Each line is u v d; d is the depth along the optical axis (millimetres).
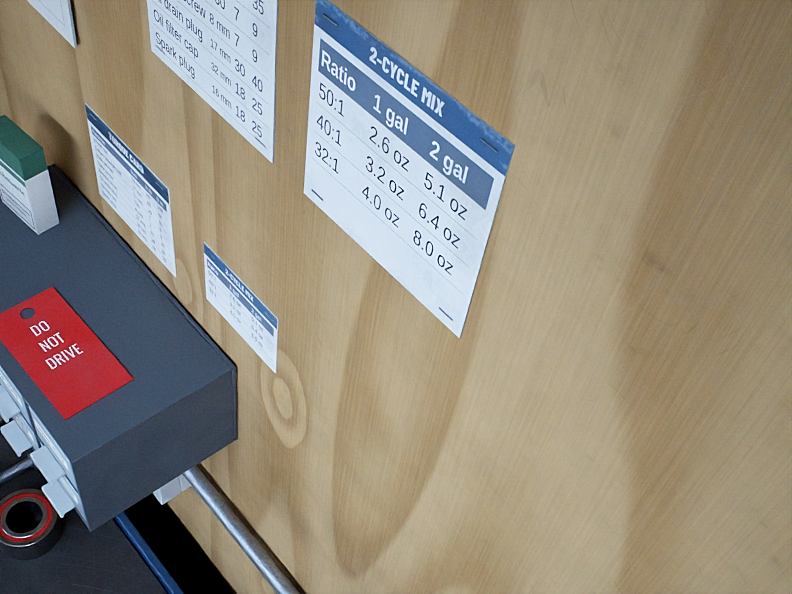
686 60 305
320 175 517
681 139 321
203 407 765
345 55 447
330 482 722
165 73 612
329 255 554
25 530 1096
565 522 490
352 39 437
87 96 742
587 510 469
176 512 1175
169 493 1001
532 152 381
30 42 786
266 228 603
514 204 404
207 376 749
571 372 428
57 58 754
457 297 469
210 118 592
